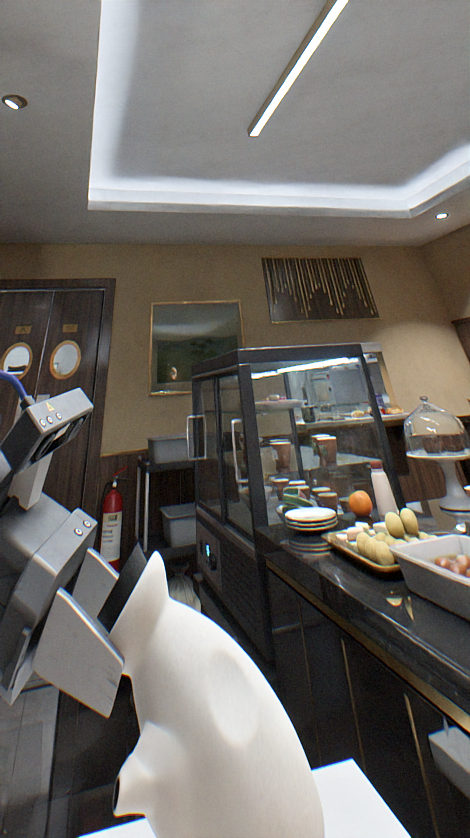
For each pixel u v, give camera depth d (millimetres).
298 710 871
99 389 3174
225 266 4090
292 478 3073
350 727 722
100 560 316
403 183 3859
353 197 4067
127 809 213
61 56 1816
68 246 3879
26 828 1485
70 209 3227
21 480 323
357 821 531
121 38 2092
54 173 2716
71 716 2006
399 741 623
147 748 230
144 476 2898
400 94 2659
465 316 4095
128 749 1789
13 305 3476
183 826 212
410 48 2297
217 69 2338
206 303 3797
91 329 3484
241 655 264
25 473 325
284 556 959
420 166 3576
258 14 2018
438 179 3824
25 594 258
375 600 702
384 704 658
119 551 2554
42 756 1788
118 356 3365
